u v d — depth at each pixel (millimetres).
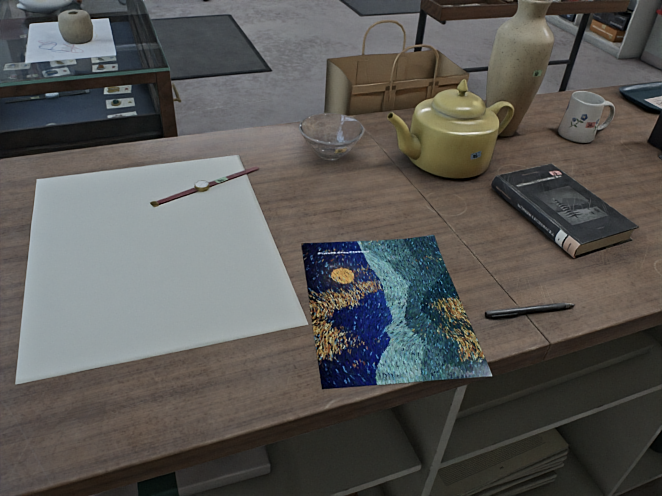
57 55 1370
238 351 712
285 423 640
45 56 1361
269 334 737
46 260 821
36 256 827
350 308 782
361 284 821
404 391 690
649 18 4238
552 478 1427
